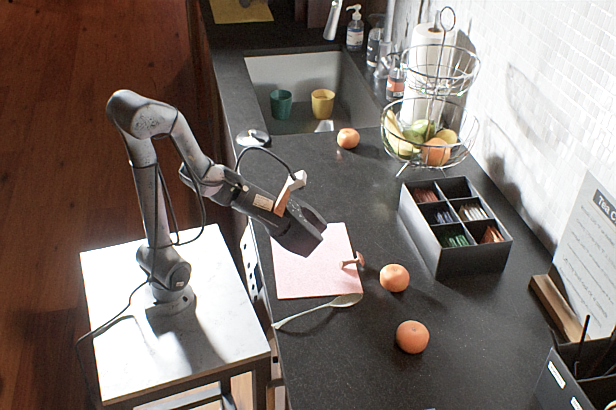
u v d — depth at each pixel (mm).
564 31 1296
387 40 2070
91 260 1414
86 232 2788
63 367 2204
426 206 1433
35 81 3940
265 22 2522
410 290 1326
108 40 4472
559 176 1366
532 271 1382
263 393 1291
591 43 1217
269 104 2452
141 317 1280
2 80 3940
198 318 1280
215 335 1245
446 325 1251
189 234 1492
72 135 3439
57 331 2333
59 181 3093
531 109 1445
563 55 1307
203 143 3407
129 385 1149
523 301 1309
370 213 1537
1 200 2962
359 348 1199
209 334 1247
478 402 1110
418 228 1410
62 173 3149
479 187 1634
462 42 1750
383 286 1312
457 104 1658
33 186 3056
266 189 1609
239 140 1787
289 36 2415
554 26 1327
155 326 1262
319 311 1272
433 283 1345
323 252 1413
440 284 1343
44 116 3596
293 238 1302
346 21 2498
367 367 1164
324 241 1444
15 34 4514
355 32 2272
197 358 1200
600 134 1219
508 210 1557
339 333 1227
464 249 1306
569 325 1227
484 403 1108
